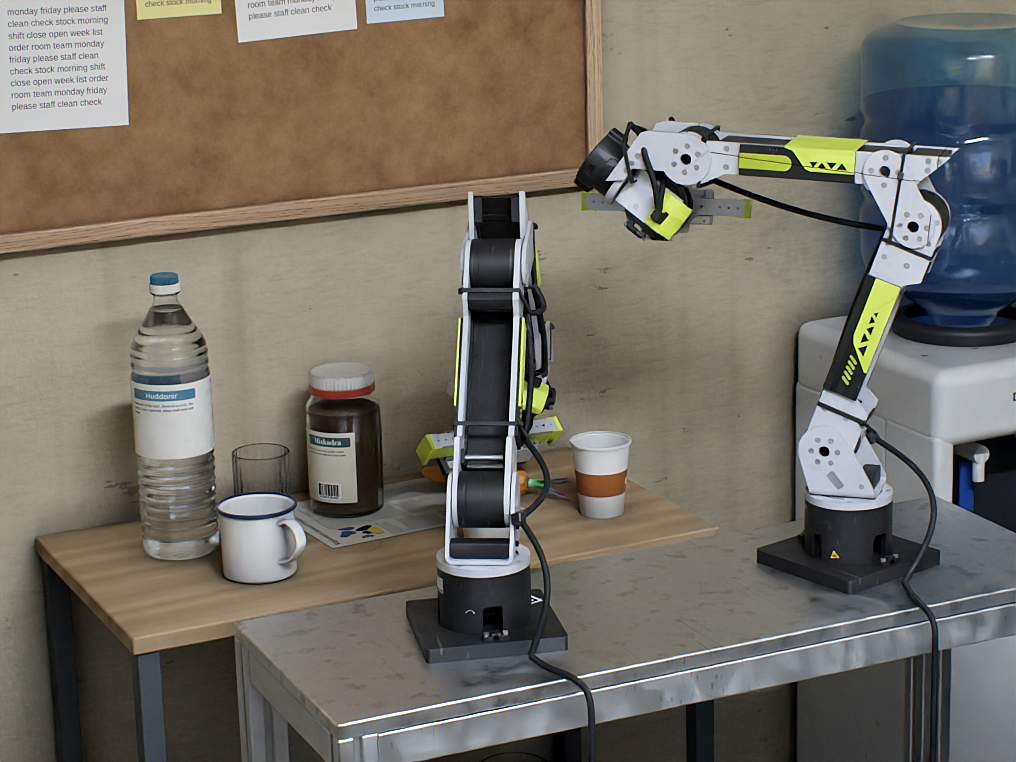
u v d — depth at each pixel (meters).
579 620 2.460
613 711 2.341
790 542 2.631
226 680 2.959
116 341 2.802
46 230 2.715
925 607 2.461
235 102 2.789
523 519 2.376
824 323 3.178
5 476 2.778
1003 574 2.557
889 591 2.517
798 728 3.332
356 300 2.927
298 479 2.944
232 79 2.782
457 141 2.926
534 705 2.302
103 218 2.749
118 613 2.548
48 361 2.771
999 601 2.511
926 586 2.528
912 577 2.556
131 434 2.835
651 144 2.526
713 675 2.381
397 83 2.874
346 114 2.854
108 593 2.609
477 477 2.405
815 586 2.538
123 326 2.802
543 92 2.963
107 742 2.906
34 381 2.769
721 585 2.549
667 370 3.146
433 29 2.880
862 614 2.454
